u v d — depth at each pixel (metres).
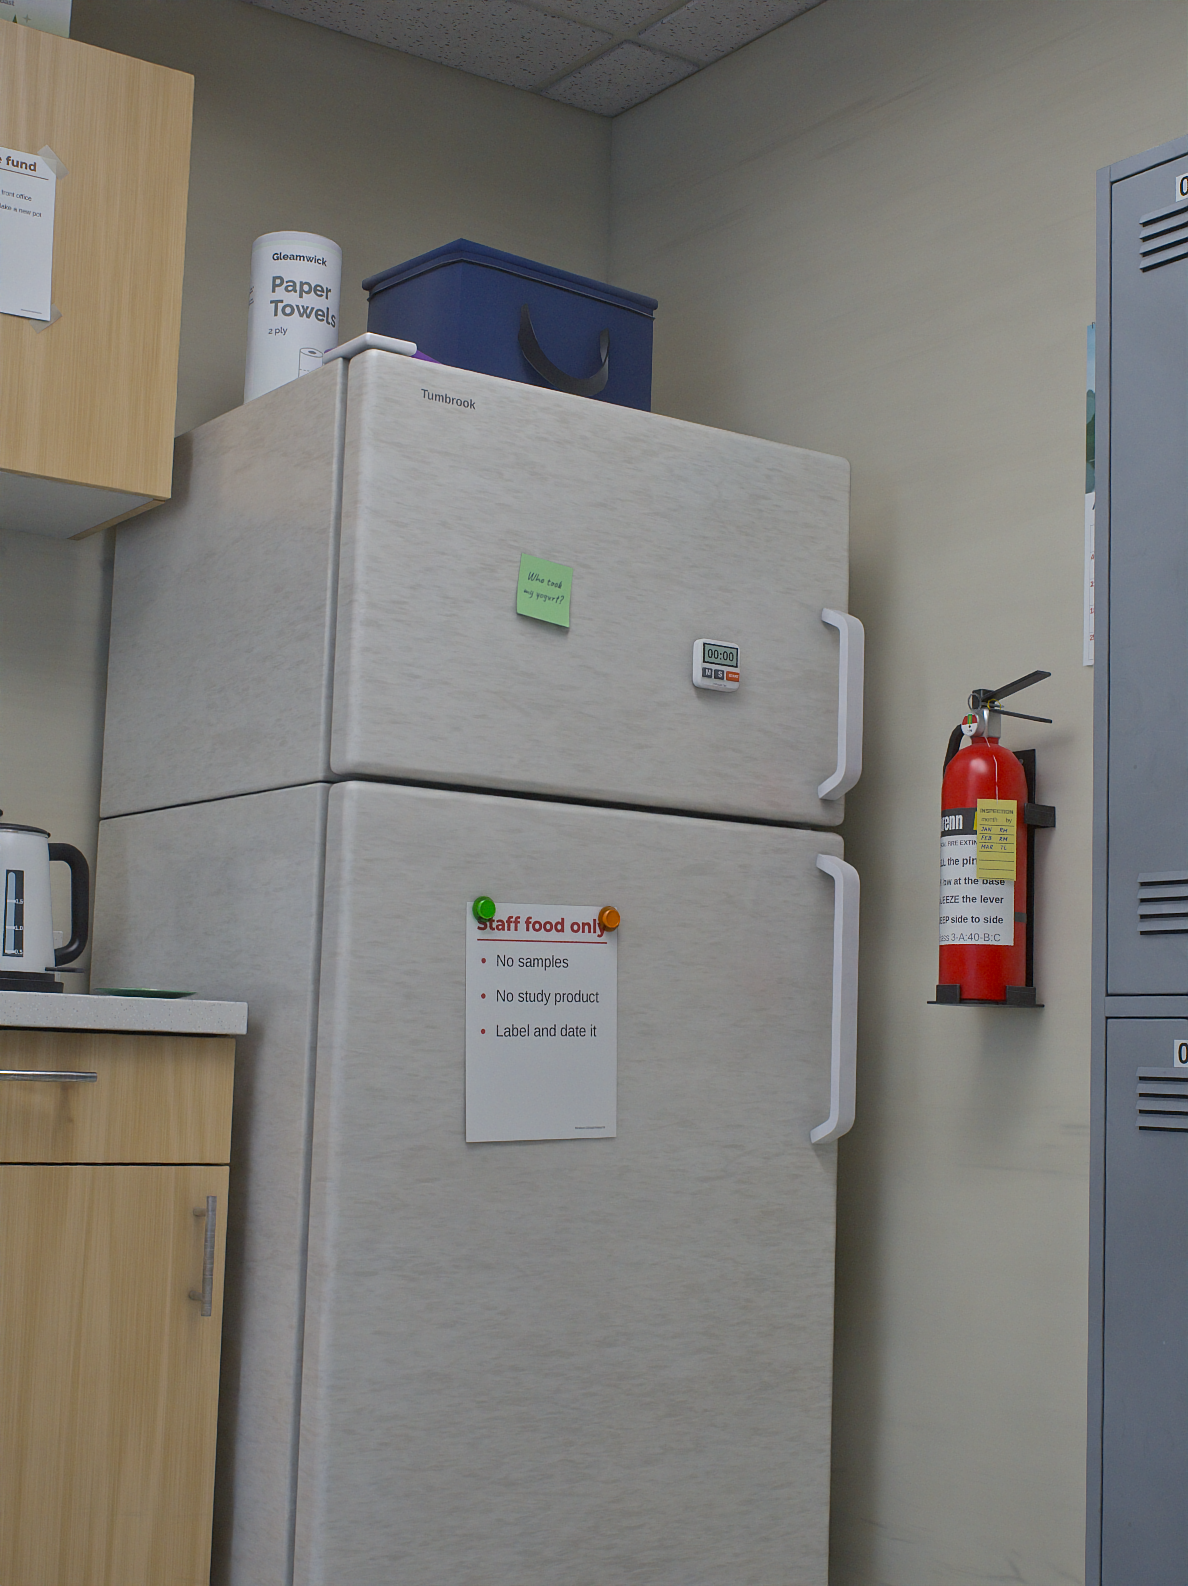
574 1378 2.713
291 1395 2.583
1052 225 2.984
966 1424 2.911
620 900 2.805
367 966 2.596
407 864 2.637
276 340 3.076
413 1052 2.622
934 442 3.134
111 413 2.966
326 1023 2.593
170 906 2.971
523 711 2.745
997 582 3.008
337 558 2.697
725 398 3.539
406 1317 2.590
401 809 2.638
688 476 2.916
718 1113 2.866
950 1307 2.954
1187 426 2.254
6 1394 2.510
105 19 3.353
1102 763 2.306
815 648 3.016
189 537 3.030
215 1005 2.662
